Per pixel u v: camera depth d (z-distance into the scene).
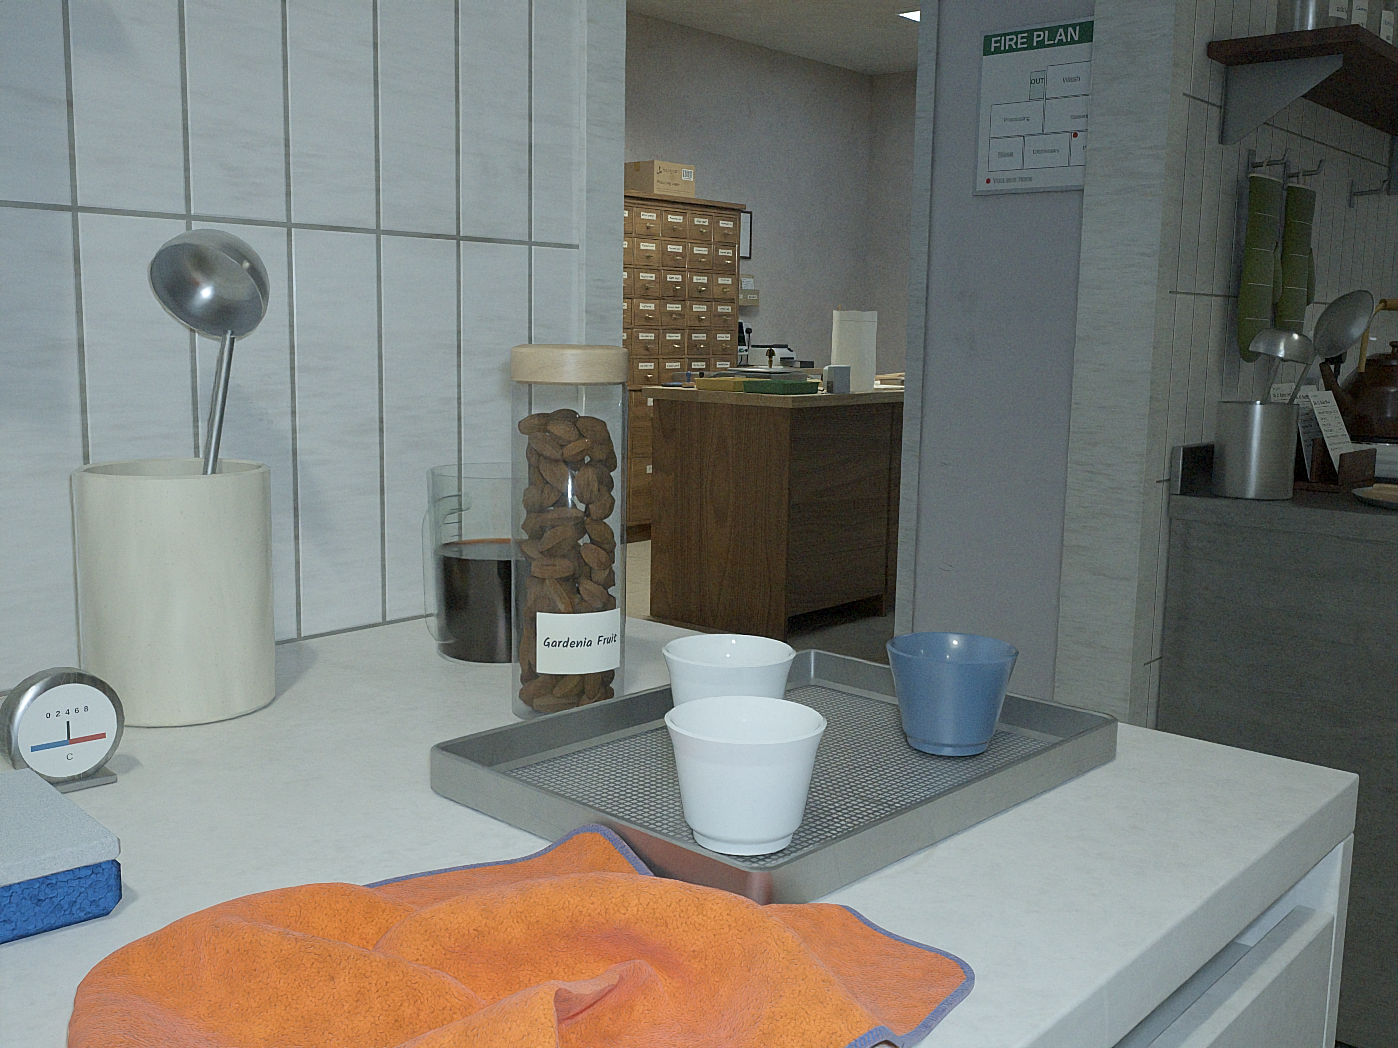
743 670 0.633
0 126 0.723
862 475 4.950
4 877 0.452
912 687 0.663
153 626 0.690
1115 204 1.878
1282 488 1.919
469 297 0.973
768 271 7.881
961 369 2.801
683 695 0.650
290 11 0.843
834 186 8.272
